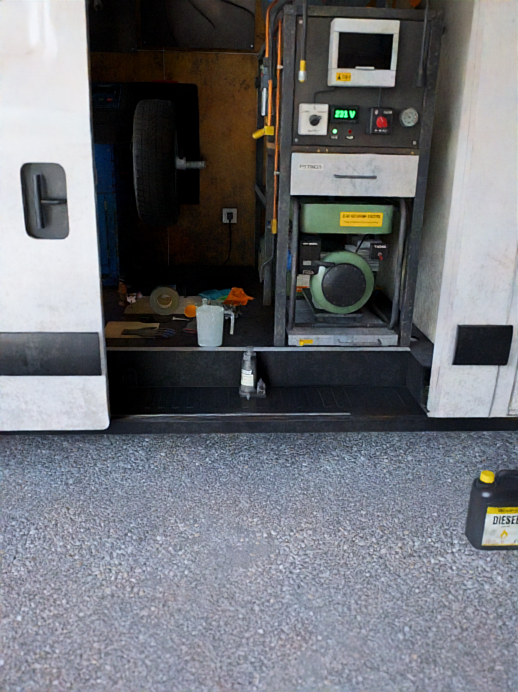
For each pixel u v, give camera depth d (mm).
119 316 2823
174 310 2858
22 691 1599
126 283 3418
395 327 2514
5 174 1797
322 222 2390
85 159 1802
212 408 2279
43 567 2055
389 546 2204
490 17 1862
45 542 2175
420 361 2359
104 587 1963
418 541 2228
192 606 1899
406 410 2302
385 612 1890
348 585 1997
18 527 2254
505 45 1882
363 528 2297
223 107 3620
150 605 1897
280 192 2290
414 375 2413
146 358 2417
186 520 2318
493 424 2284
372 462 2752
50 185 1845
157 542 2189
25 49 1728
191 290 3305
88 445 2835
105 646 1747
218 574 2034
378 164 2275
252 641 1774
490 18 1862
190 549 2152
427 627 1839
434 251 2591
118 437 2913
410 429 2271
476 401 2242
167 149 2976
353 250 2519
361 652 1742
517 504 2119
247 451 2819
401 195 2316
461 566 2099
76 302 1924
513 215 2021
